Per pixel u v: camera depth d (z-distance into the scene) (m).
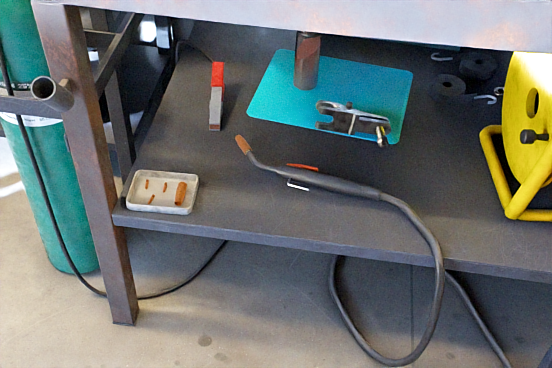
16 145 1.374
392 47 1.742
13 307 1.603
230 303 1.626
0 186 1.888
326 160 1.421
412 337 1.575
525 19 0.876
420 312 1.626
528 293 1.679
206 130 1.480
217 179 1.369
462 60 1.663
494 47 0.911
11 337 1.545
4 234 1.763
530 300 1.664
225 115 1.520
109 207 1.279
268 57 1.693
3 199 1.853
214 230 1.281
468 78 1.651
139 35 2.148
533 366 1.534
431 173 1.402
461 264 1.245
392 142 1.467
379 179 1.384
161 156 1.414
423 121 1.526
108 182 1.254
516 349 1.564
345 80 1.629
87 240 1.591
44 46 1.023
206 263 1.702
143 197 1.322
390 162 1.423
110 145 1.802
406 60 1.701
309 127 1.496
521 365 1.535
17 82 1.242
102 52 1.582
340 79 1.631
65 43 1.013
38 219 1.549
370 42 1.757
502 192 1.339
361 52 1.722
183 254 1.731
